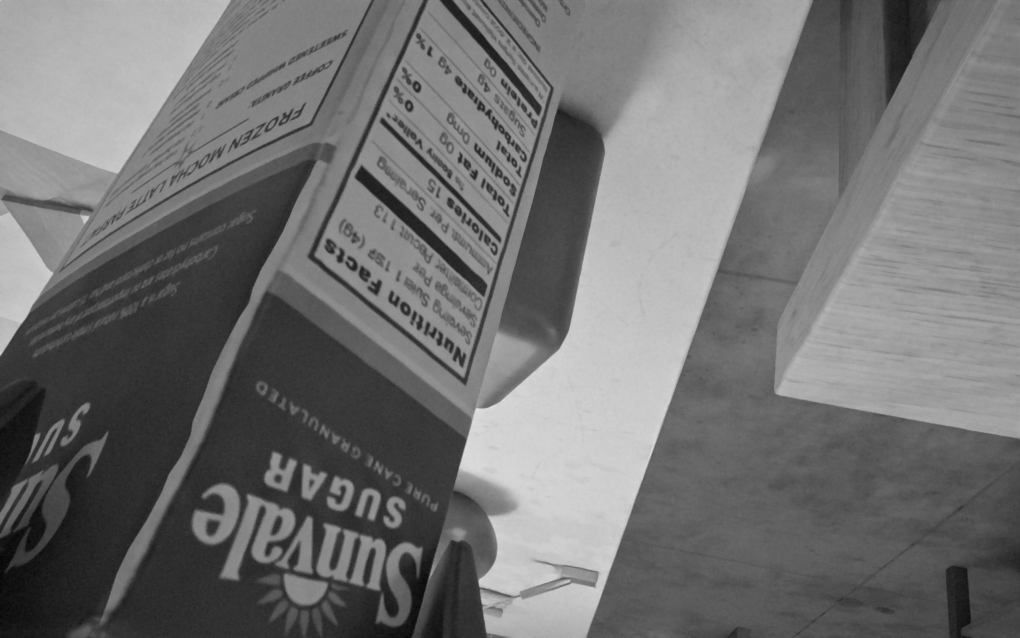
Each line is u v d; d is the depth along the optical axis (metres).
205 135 0.140
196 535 0.083
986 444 2.089
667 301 0.487
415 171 0.120
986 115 0.219
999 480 2.228
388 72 0.120
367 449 0.103
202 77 0.166
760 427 2.245
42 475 0.106
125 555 0.079
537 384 0.602
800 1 0.313
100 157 0.466
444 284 0.120
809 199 1.509
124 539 0.080
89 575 0.080
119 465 0.092
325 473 0.097
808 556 2.950
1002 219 0.248
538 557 0.938
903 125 0.246
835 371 0.333
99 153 0.464
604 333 0.528
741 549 3.022
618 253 0.459
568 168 0.358
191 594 0.082
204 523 0.084
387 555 0.102
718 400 2.170
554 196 0.348
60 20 0.393
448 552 0.107
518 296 0.320
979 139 0.226
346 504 0.098
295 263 0.100
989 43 0.202
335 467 0.098
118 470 0.092
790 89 1.319
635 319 0.509
